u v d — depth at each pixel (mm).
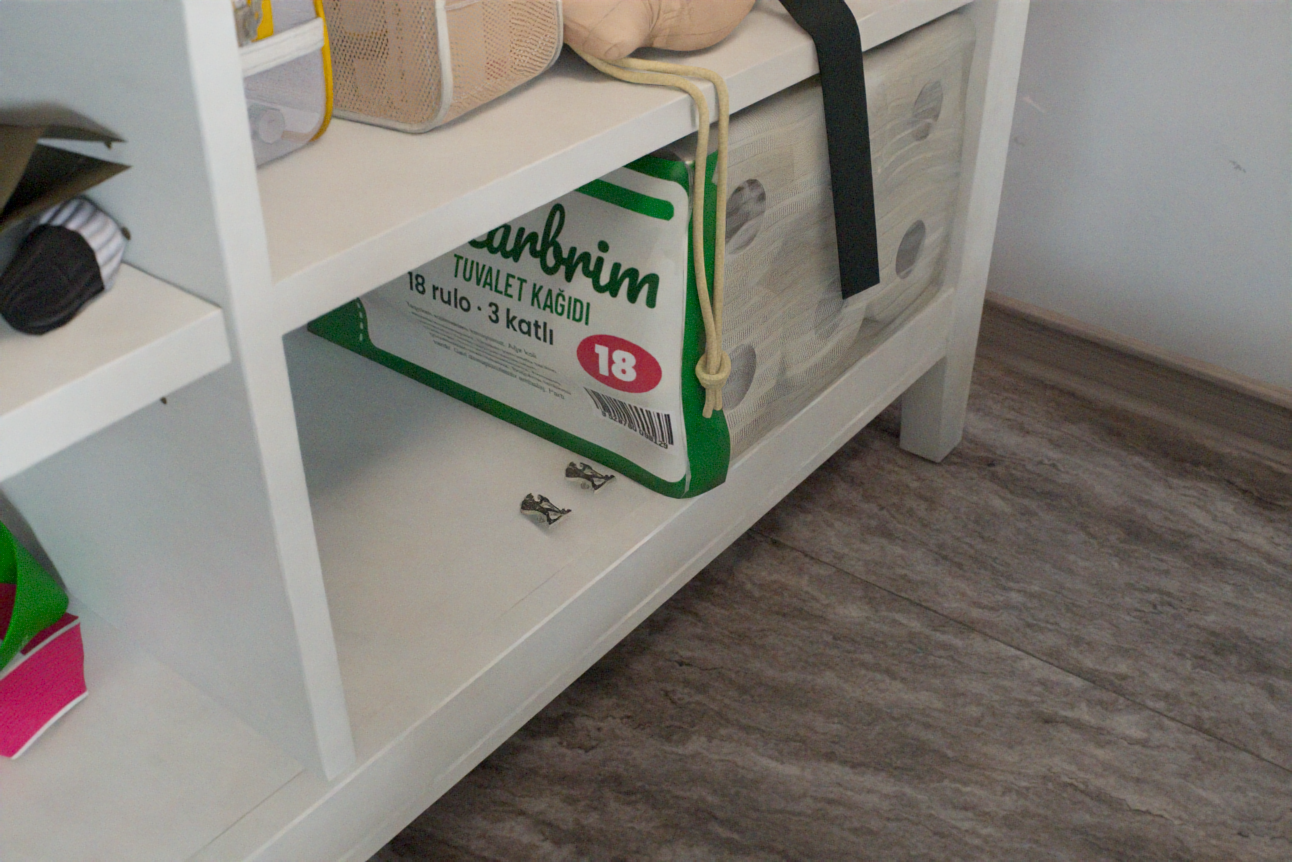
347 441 721
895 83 730
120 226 419
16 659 573
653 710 769
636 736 752
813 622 835
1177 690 784
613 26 551
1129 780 725
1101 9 925
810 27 633
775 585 864
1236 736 752
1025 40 972
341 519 663
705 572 874
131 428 482
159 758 527
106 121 395
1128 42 924
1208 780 724
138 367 379
